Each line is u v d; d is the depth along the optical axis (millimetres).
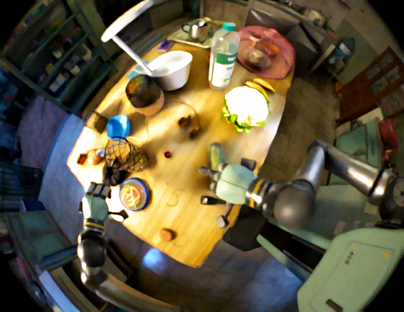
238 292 937
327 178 1224
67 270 415
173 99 539
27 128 1294
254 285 956
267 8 989
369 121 683
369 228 112
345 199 695
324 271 161
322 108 1440
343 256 139
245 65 579
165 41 576
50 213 1016
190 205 454
